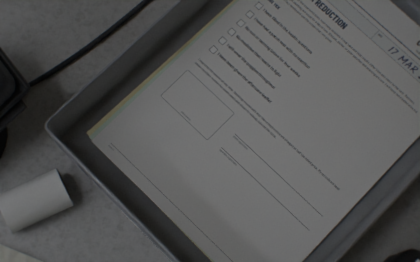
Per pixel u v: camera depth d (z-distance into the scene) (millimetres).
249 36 758
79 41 758
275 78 749
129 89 744
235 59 752
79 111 715
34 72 748
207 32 757
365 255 721
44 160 728
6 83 622
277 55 755
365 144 738
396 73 756
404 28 767
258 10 765
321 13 767
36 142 732
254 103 742
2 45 753
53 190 686
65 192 688
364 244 724
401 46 763
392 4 773
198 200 717
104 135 727
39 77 741
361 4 771
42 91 744
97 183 676
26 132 734
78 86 747
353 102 747
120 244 713
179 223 711
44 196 684
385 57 759
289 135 736
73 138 730
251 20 762
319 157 732
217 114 738
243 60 752
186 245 712
